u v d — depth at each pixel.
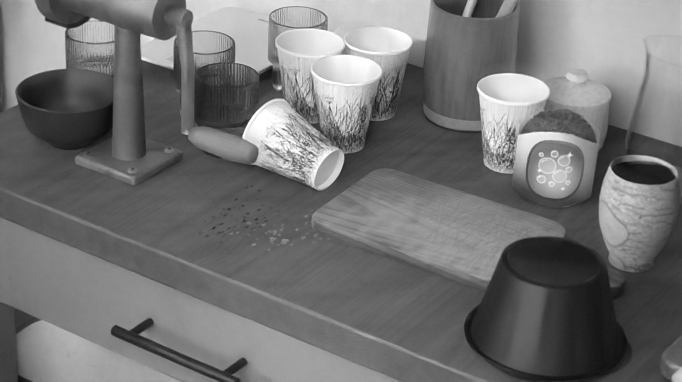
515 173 1.931
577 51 2.131
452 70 2.060
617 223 1.777
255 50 2.248
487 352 1.642
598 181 1.999
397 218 1.862
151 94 2.154
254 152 1.868
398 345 1.666
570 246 1.671
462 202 1.902
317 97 2.010
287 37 2.104
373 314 1.714
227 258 1.799
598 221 1.911
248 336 1.801
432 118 2.112
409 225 1.849
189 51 1.864
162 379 2.804
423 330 1.692
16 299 1.998
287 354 1.778
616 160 1.805
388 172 1.958
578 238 1.874
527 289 1.605
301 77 2.061
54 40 2.653
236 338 1.812
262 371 1.809
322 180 1.952
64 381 2.951
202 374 1.799
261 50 2.249
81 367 2.911
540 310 1.603
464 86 2.064
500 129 1.973
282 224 1.869
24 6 2.663
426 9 2.236
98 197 1.905
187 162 1.992
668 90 2.079
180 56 1.868
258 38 2.285
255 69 2.194
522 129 1.918
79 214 1.869
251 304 1.756
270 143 1.933
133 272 1.866
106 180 1.942
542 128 1.900
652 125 2.109
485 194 1.956
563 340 1.608
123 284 1.882
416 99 2.179
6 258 1.981
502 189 1.969
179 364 1.814
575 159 1.906
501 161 1.998
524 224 1.863
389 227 1.843
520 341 1.616
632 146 2.086
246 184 1.950
